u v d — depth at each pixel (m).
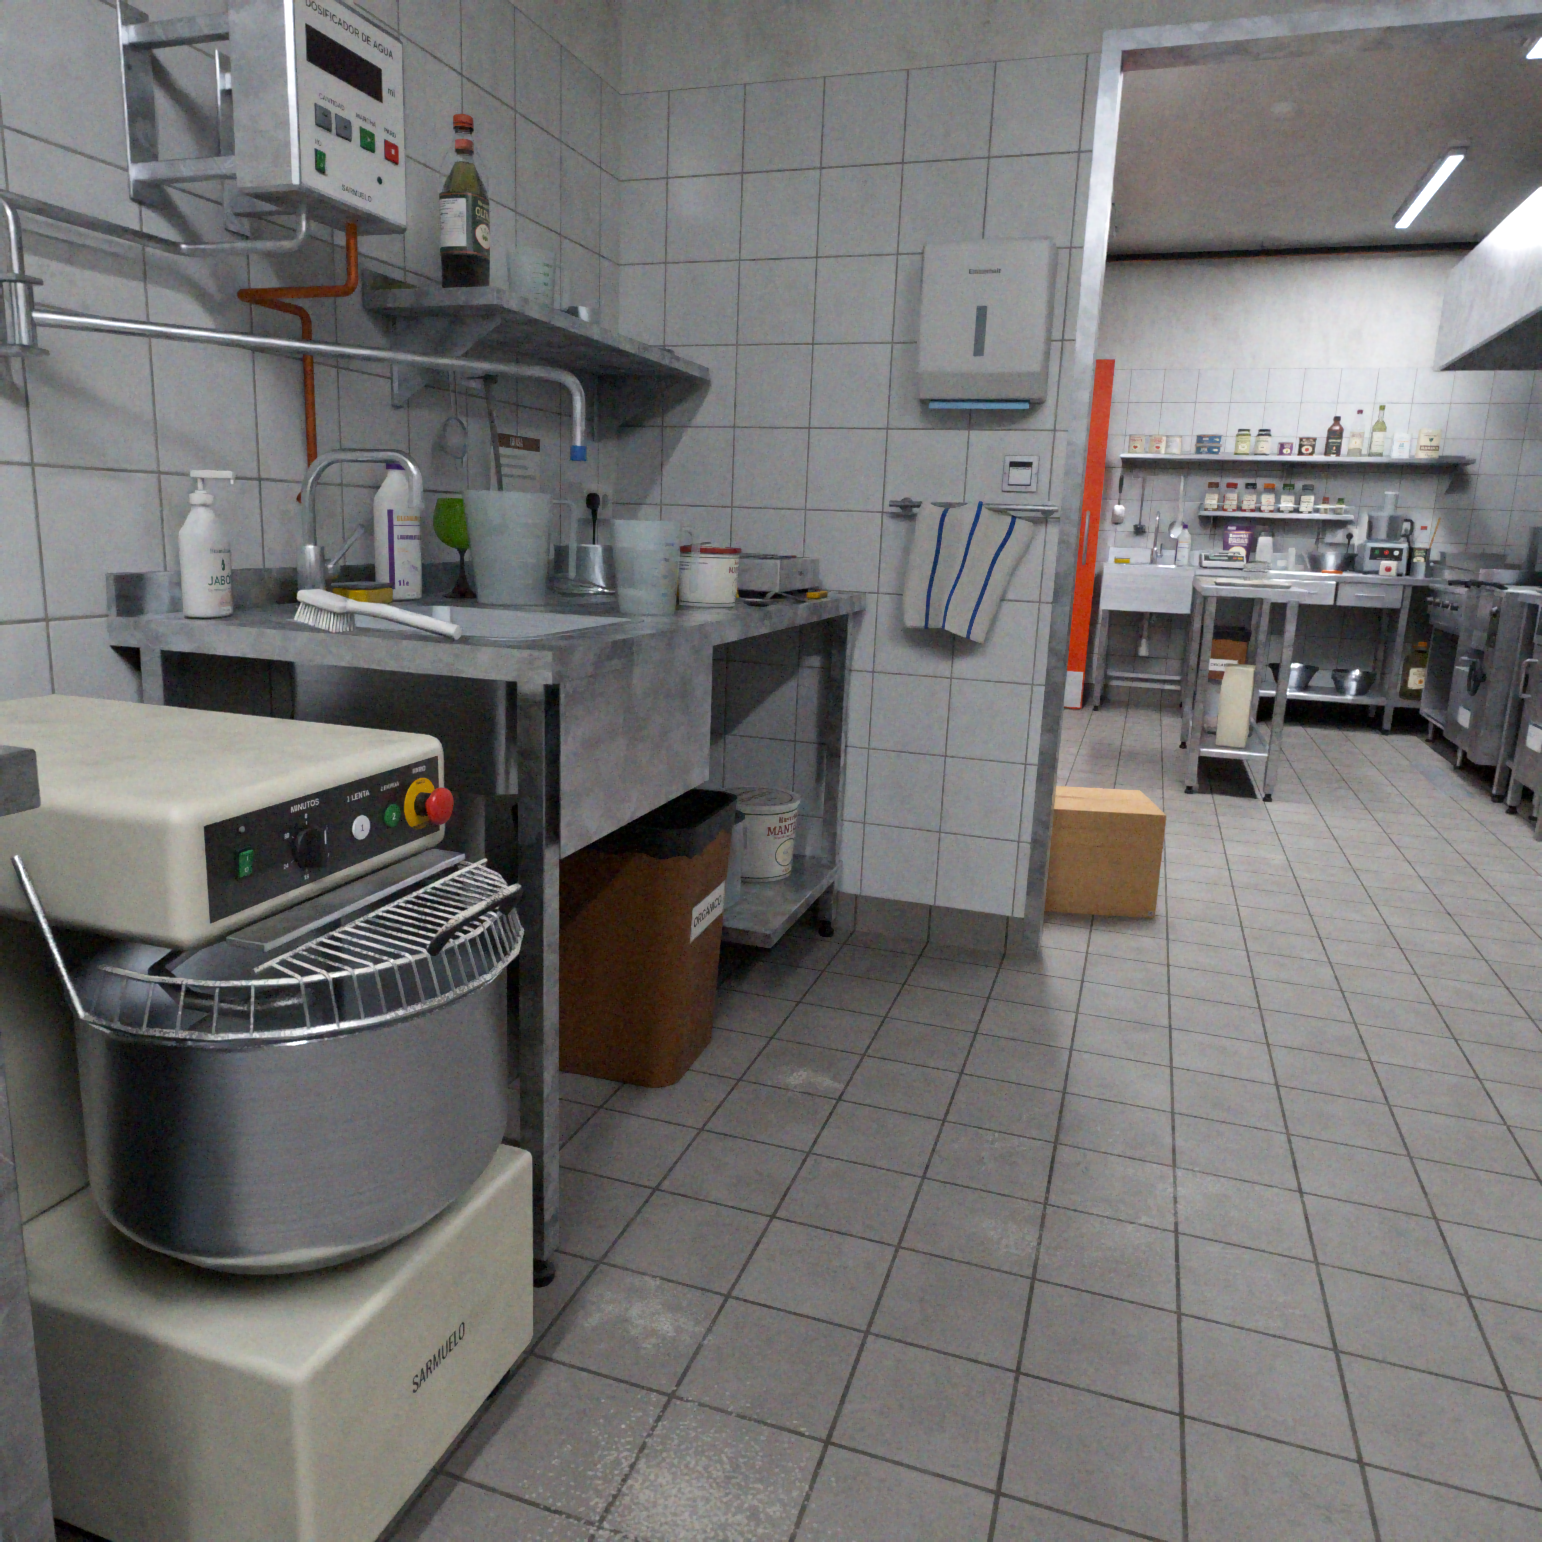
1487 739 4.928
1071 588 2.712
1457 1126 2.138
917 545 2.732
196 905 0.941
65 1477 1.100
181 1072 0.954
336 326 1.968
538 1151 1.547
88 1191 1.223
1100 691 7.023
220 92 1.677
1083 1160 1.972
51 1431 1.094
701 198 2.829
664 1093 2.148
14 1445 0.805
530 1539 1.202
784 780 3.042
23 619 1.474
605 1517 1.232
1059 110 2.535
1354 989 2.780
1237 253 6.704
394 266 2.096
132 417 1.599
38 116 1.425
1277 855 3.947
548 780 1.447
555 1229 1.599
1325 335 6.780
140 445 1.616
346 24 1.513
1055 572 2.717
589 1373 1.438
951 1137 2.031
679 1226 1.745
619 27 2.803
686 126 2.808
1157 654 7.417
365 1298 1.074
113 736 1.177
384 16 2.003
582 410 1.744
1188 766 4.830
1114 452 7.277
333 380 1.974
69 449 1.512
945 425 2.739
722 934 2.479
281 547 1.897
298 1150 0.980
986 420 2.706
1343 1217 1.834
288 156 1.454
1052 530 2.703
